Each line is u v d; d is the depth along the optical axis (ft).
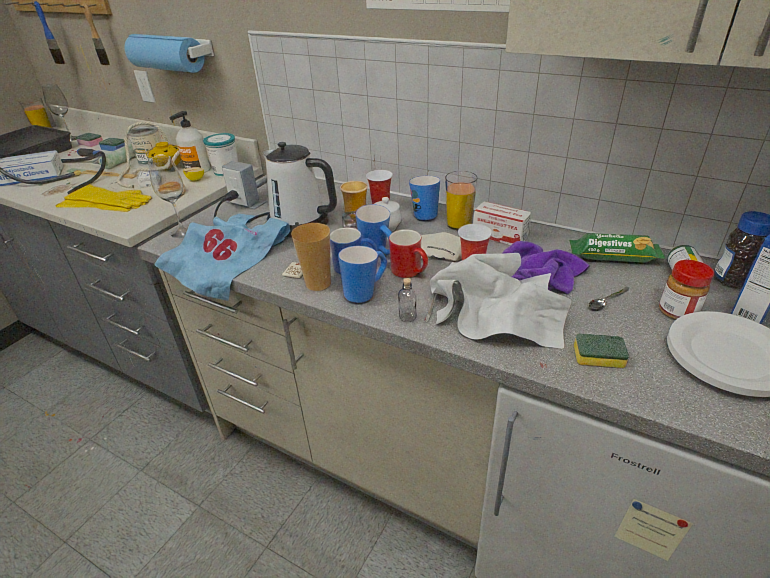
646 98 3.768
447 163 4.882
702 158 3.797
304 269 3.884
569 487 3.494
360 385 4.315
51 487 6.026
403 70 4.596
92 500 5.863
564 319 3.451
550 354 3.303
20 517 5.728
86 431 6.693
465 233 4.043
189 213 5.403
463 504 4.514
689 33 2.678
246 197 5.177
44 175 6.088
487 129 4.503
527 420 3.344
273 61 5.249
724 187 3.828
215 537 5.440
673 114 3.738
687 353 3.123
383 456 4.753
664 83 3.662
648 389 3.025
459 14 4.130
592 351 3.169
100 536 5.505
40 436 6.658
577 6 2.861
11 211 6.033
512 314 3.303
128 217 5.196
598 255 4.076
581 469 3.340
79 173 6.159
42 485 6.054
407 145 4.995
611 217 4.375
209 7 5.320
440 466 4.372
